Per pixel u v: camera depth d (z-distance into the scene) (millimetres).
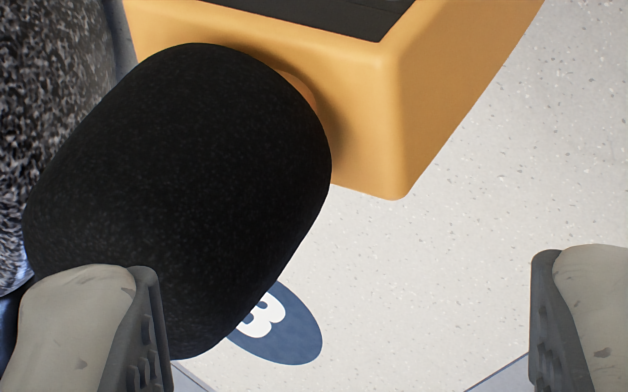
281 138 179
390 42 184
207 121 174
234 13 193
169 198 167
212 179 170
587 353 112
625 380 107
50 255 174
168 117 173
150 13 198
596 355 111
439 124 205
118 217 165
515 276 403
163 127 172
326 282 455
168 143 171
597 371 109
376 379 483
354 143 197
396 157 196
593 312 116
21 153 347
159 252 165
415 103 194
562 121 348
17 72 343
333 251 440
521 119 355
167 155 170
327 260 445
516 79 346
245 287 174
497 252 399
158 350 131
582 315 116
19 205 355
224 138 173
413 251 419
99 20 384
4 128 341
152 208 166
